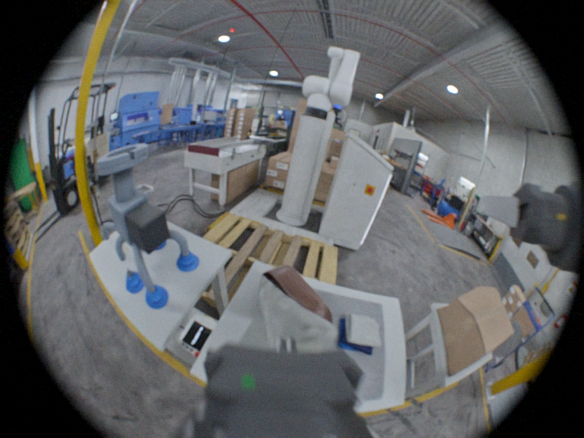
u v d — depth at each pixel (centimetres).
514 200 5.1
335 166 285.6
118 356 28.8
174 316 27.4
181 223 170.1
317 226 216.7
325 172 249.7
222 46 480.9
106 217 126.3
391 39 233.2
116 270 27.7
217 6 126.3
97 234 52.0
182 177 276.5
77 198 99.4
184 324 69.9
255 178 297.1
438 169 700.7
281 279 33.0
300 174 186.8
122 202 25.0
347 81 135.6
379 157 143.4
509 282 127.3
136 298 25.5
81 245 68.9
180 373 50.4
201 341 62.5
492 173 294.0
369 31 241.0
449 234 318.6
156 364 46.1
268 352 9.9
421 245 246.5
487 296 25.4
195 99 897.9
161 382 36.3
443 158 661.3
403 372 22.3
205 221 184.8
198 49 449.9
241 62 716.5
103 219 120.6
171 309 28.5
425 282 164.9
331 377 7.0
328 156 673.1
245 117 465.0
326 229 191.6
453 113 490.4
